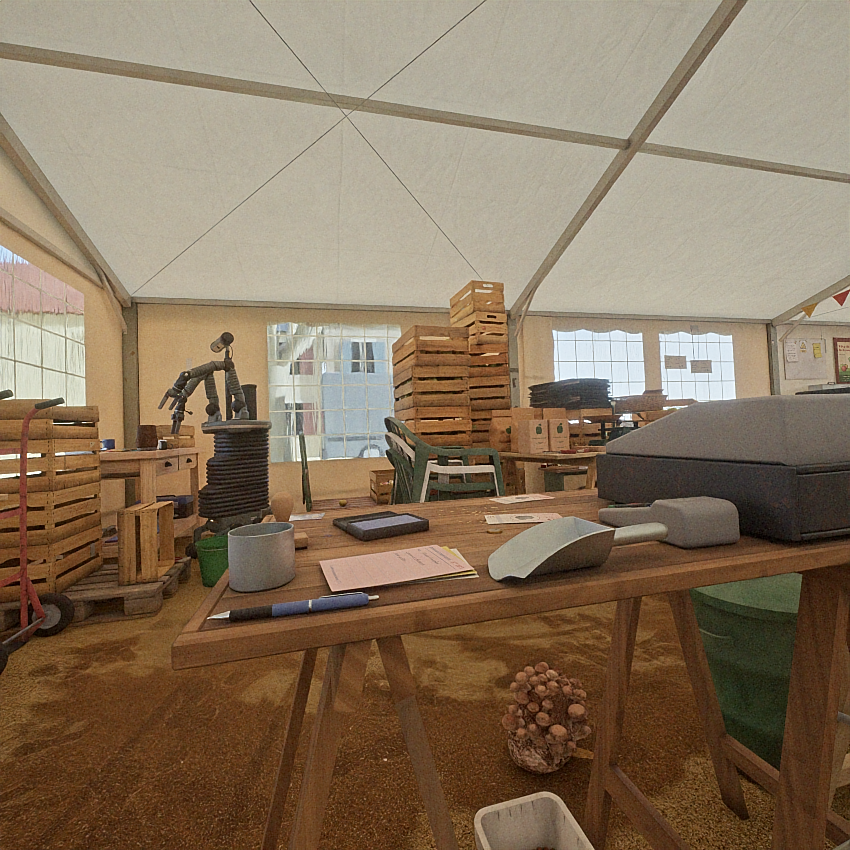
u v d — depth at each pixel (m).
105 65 2.116
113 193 2.866
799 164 3.303
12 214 2.506
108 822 0.985
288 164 2.668
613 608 2.025
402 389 2.941
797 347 5.877
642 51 2.402
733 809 0.945
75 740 1.264
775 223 3.895
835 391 0.591
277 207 3.105
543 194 3.290
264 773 1.111
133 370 3.834
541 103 2.619
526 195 3.277
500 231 3.605
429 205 3.250
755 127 2.944
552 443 2.471
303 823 0.382
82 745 1.242
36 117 2.375
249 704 1.402
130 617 2.119
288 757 0.705
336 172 2.890
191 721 1.329
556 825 0.863
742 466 0.525
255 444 3.242
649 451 0.684
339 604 0.355
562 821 0.848
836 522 0.486
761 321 5.685
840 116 2.926
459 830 0.930
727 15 2.176
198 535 3.150
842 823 0.713
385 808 0.992
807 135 3.043
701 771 1.062
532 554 0.449
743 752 0.876
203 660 0.312
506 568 0.432
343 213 3.222
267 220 3.203
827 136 3.071
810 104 2.813
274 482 4.150
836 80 2.677
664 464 0.645
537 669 1.170
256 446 3.262
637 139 2.805
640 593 0.407
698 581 0.424
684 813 0.949
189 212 3.068
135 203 2.955
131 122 2.452
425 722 1.281
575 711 1.077
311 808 0.384
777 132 2.998
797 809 0.548
